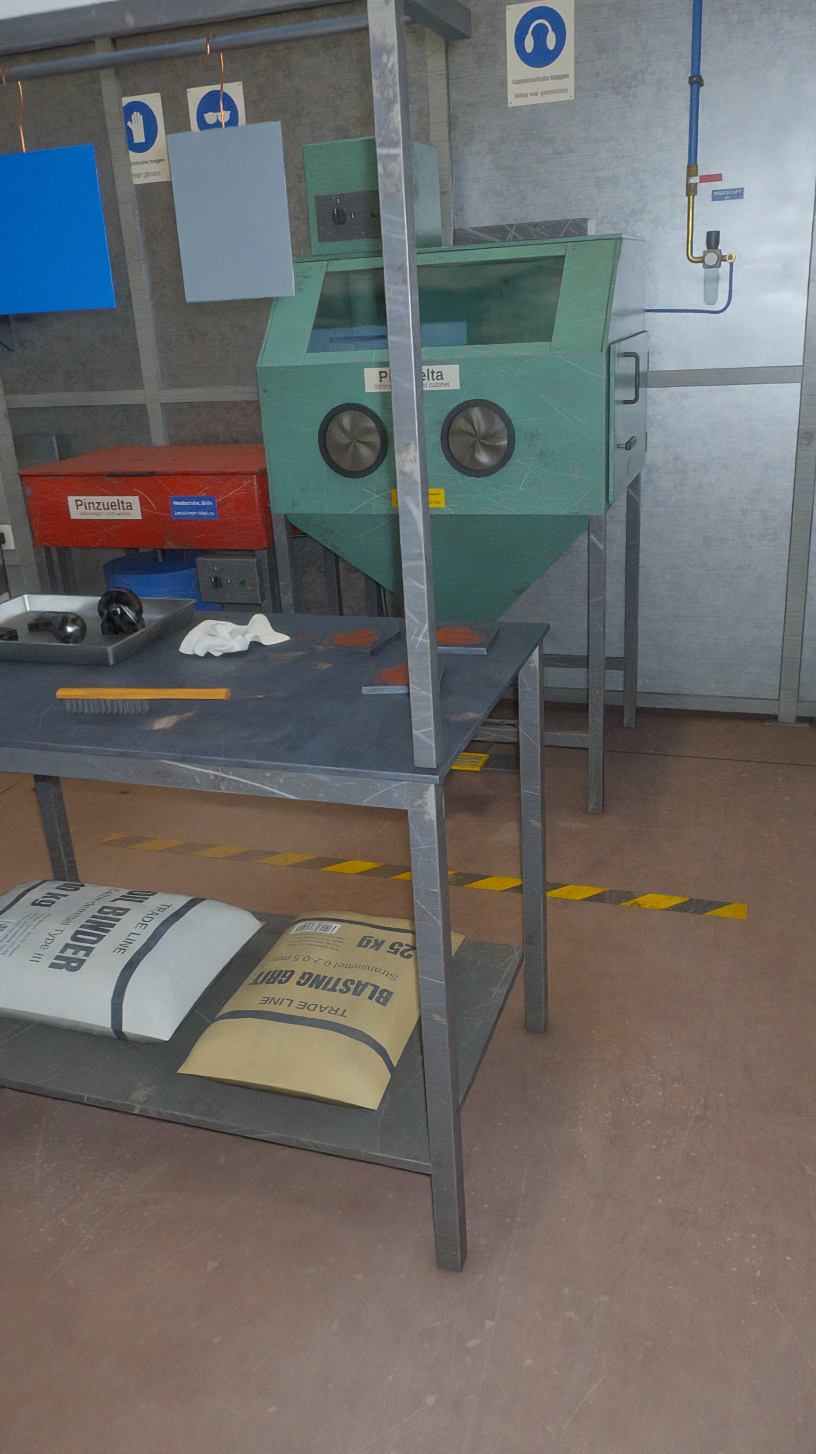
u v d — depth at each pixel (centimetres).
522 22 320.8
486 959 218.4
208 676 181.3
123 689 166.4
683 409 346.3
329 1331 163.9
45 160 147.0
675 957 248.1
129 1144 203.1
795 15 299.5
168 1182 193.7
